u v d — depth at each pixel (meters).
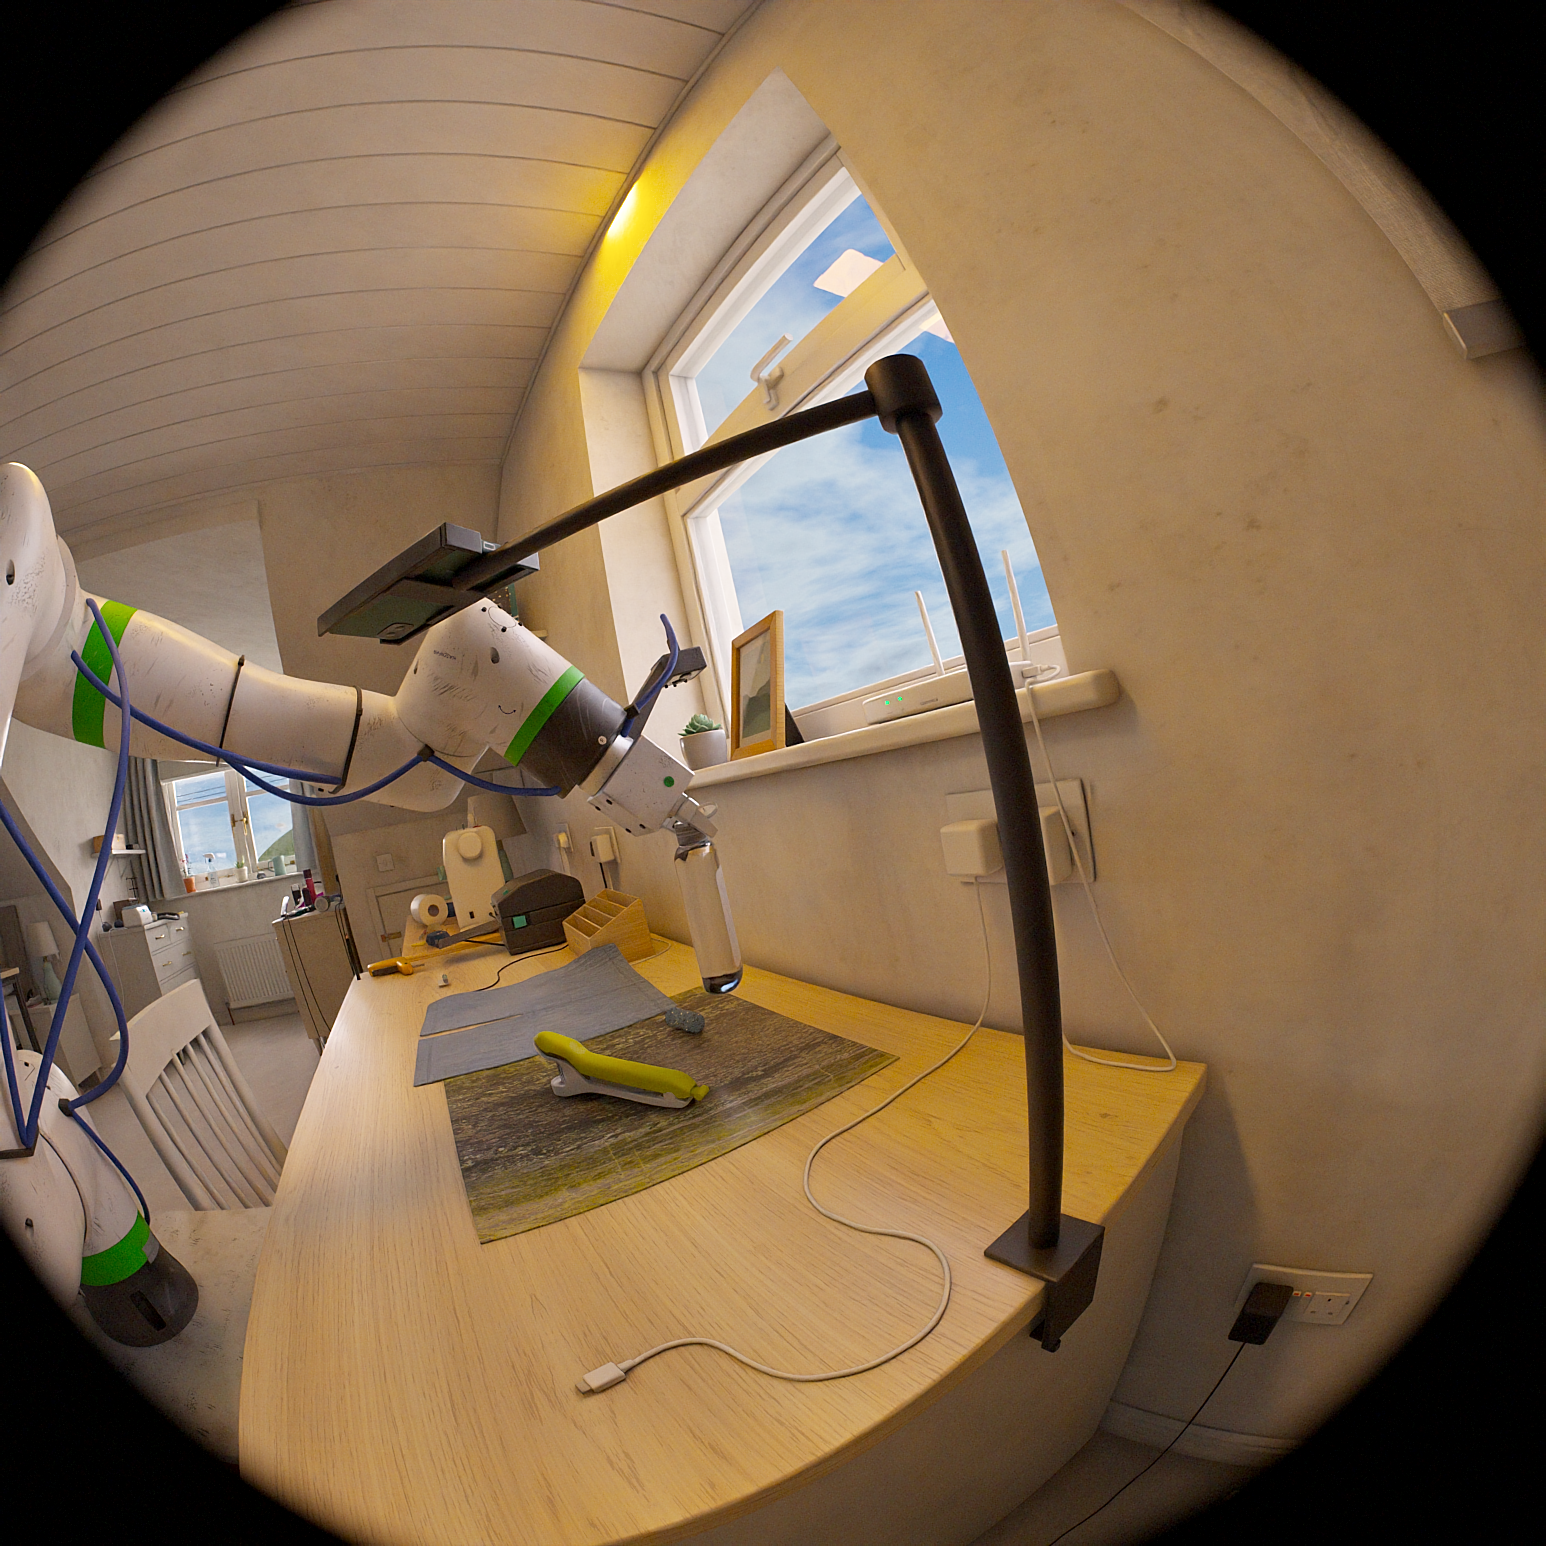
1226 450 0.273
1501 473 0.093
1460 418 0.108
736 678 1.005
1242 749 0.311
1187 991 0.356
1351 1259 0.158
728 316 1.024
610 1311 0.236
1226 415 0.264
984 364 0.414
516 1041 0.702
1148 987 0.386
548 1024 0.760
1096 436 0.354
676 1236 0.308
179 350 0.722
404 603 0.358
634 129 0.710
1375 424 0.171
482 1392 0.156
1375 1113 0.194
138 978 1.946
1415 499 0.163
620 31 0.436
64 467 0.725
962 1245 0.249
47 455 0.626
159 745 0.319
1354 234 0.108
